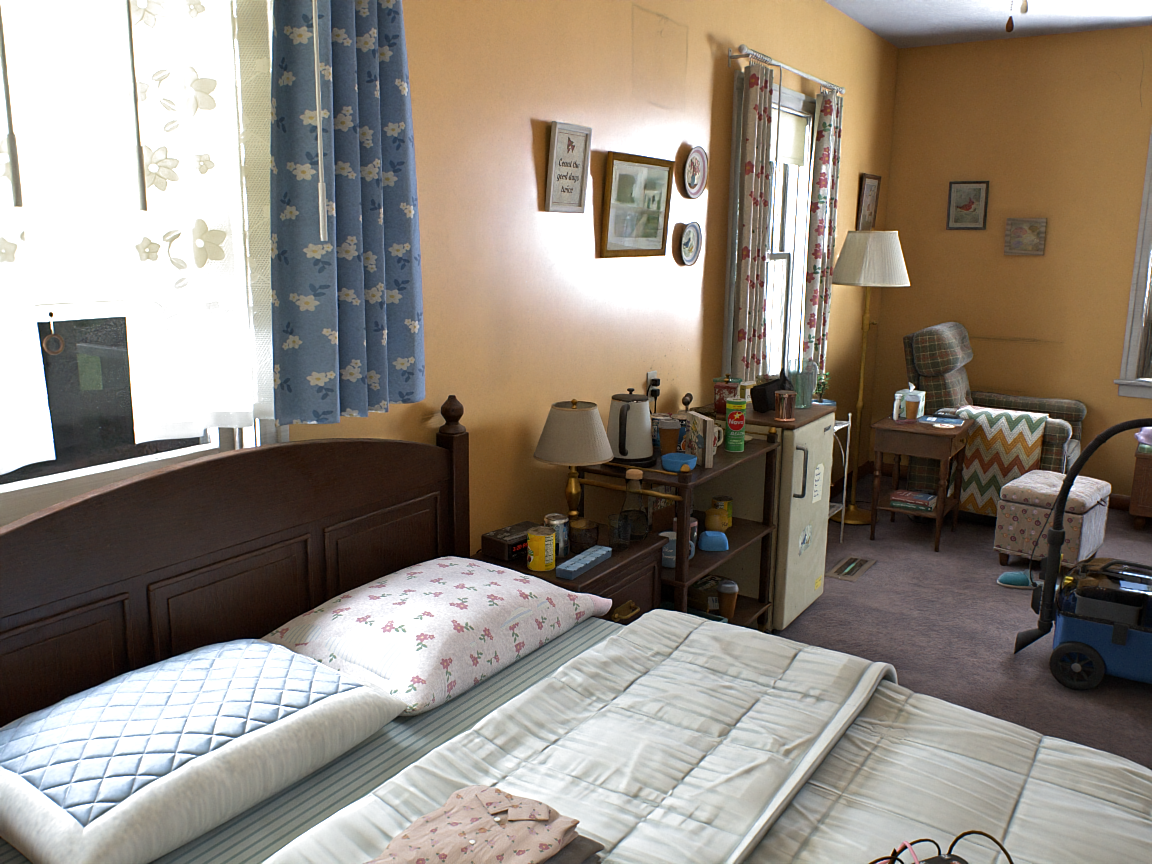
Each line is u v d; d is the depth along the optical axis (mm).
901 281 4781
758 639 2019
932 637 3652
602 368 3236
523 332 2830
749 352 3996
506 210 2693
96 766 1376
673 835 1385
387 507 2350
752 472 3538
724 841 1377
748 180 3810
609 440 3022
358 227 1949
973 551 4664
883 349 6018
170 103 1690
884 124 5615
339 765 1646
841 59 4863
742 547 3228
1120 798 1554
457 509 2548
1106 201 5228
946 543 4782
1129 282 5229
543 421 2974
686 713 1739
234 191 1959
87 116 1673
